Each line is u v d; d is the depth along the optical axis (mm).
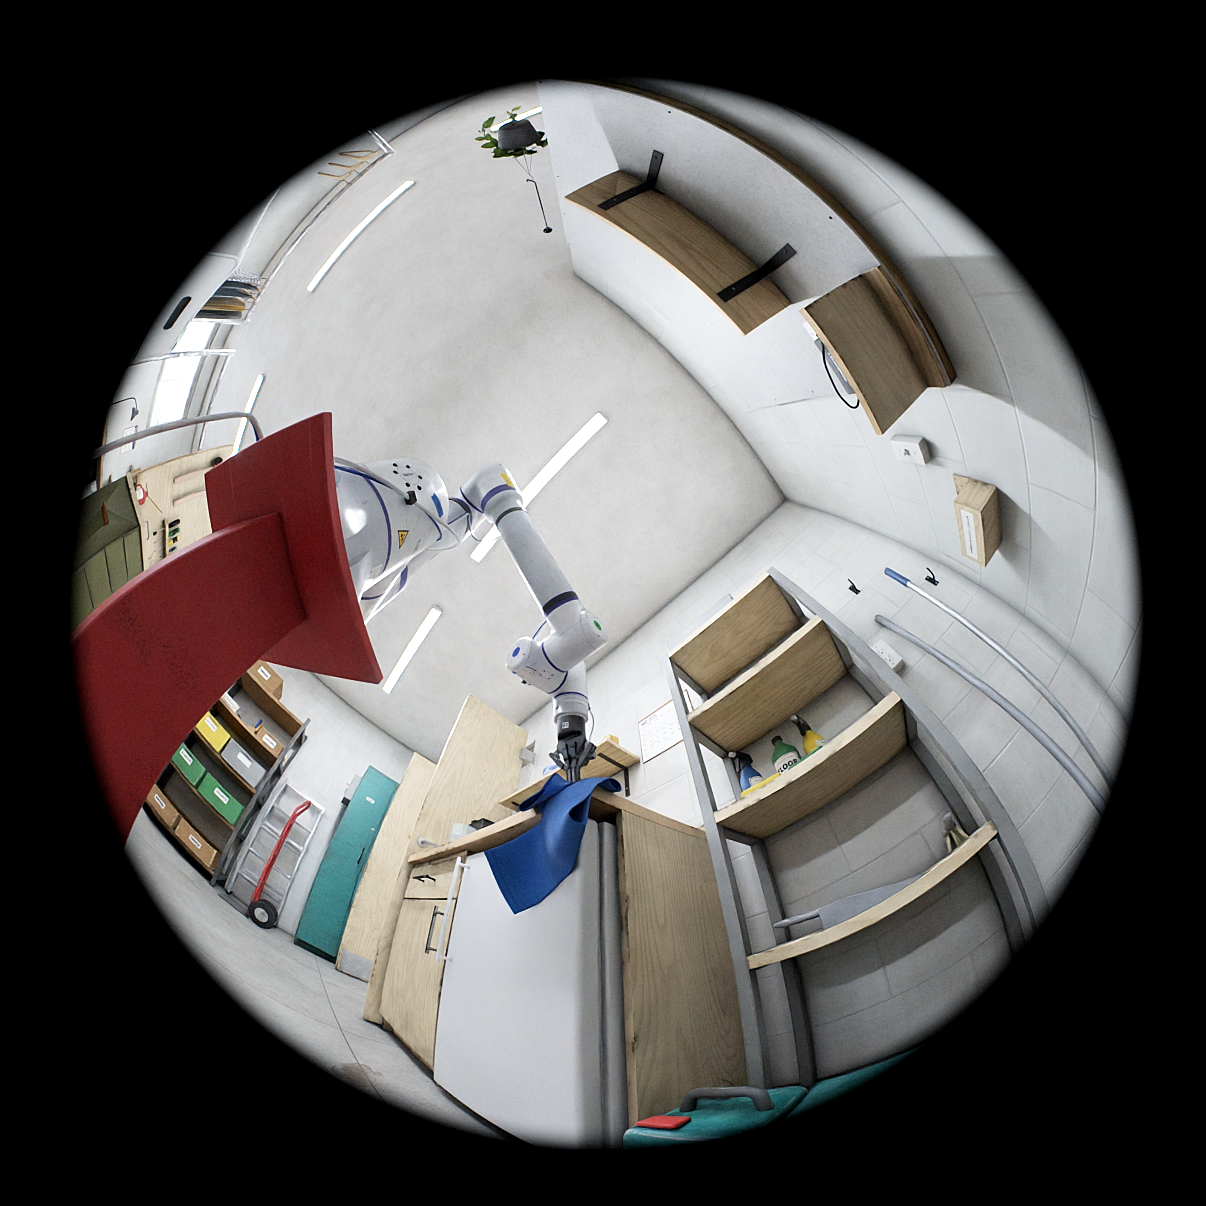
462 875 695
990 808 173
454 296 1137
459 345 1315
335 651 221
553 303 1231
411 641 2216
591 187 288
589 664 2367
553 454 1678
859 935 308
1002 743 304
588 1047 153
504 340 1330
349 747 2348
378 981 413
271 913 530
